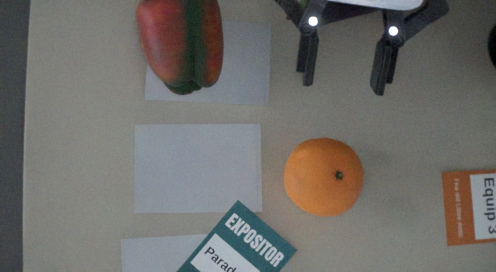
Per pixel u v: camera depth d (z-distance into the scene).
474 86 0.538
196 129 0.517
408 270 0.507
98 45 0.524
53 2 0.528
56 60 0.520
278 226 0.507
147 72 0.522
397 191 0.517
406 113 0.529
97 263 0.493
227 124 0.519
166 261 0.497
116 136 0.512
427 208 0.516
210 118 0.519
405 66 0.537
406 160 0.522
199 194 0.508
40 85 0.515
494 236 0.515
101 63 0.522
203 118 0.519
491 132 0.531
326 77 0.531
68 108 0.513
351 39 0.538
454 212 0.517
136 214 0.502
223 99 0.522
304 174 0.467
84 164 0.506
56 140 0.508
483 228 0.516
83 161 0.507
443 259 0.510
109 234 0.498
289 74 0.529
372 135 0.524
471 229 0.515
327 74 0.531
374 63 0.457
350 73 0.533
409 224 0.513
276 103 0.524
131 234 0.499
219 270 0.495
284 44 0.534
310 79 0.441
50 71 0.518
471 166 0.525
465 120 0.532
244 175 0.512
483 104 0.535
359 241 0.509
